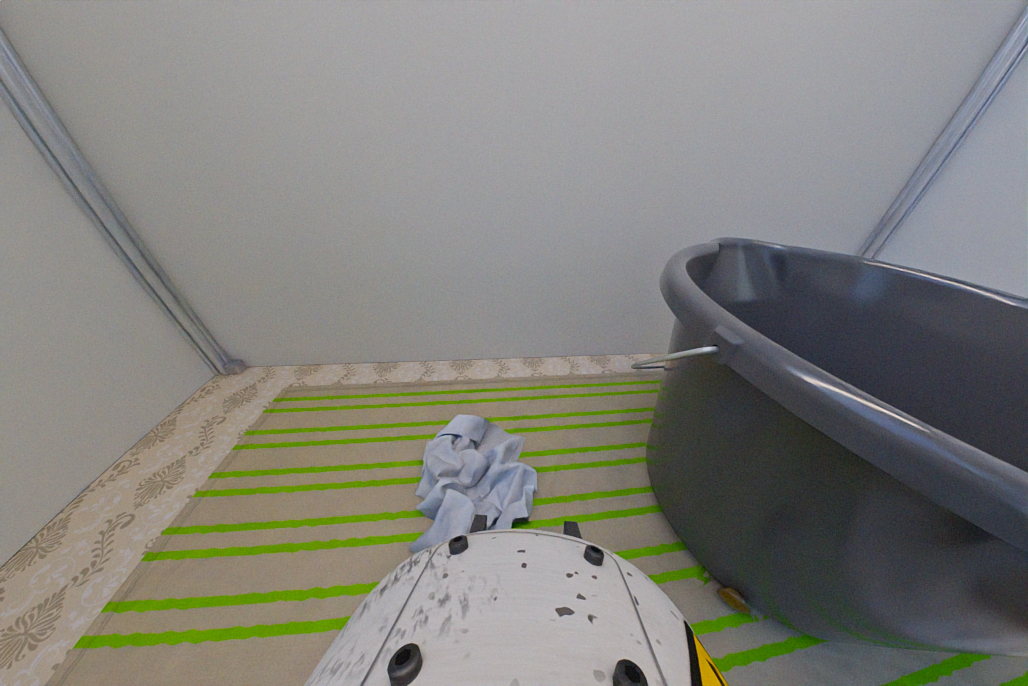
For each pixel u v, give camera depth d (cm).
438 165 30.2
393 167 29.7
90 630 17.9
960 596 9.6
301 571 22.4
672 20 25.2
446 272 37.8
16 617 17.8
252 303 36.7
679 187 34.7
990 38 27.9
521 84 26.9
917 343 25.0
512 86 26.9
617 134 30.5
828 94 30.1
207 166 27.2
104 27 20.3
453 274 38.1
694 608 21.9
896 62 28.8
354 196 30.9
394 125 27.5
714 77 28.2
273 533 24.4
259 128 26.1
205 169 27.3
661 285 20.0
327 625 19.8
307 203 30.6
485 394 41.0
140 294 31.4
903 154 35.2
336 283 36.7
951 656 19.3
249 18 21.6
